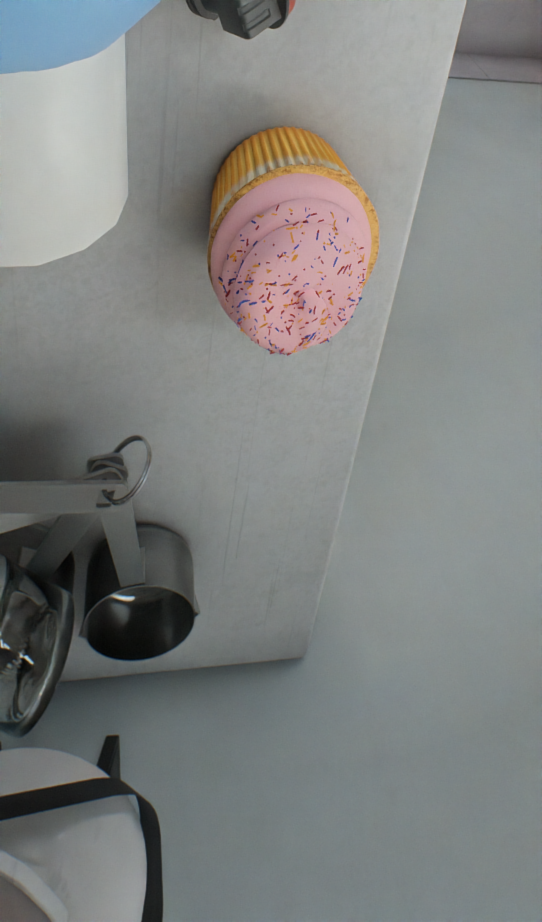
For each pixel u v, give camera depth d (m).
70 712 0.374
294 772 0.366
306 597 0.373
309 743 0.377
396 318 0.666
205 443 0.307
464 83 1.166
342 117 0.243
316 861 0.338
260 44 0.226
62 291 0.258
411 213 0.267
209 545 0.340
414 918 0.326
